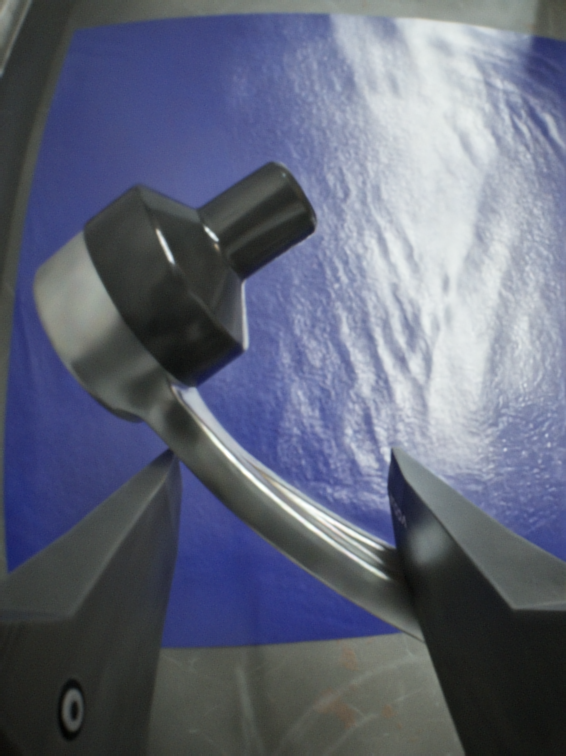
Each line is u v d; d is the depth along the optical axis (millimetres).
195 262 88
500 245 272
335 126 258
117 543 77
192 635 210
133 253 82
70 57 223
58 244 214
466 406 256
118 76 230
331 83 261
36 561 68
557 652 66
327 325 244
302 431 235
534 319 271
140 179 229
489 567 85
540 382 268
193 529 217
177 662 207
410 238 260
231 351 99
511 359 265
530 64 296
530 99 291
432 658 105
